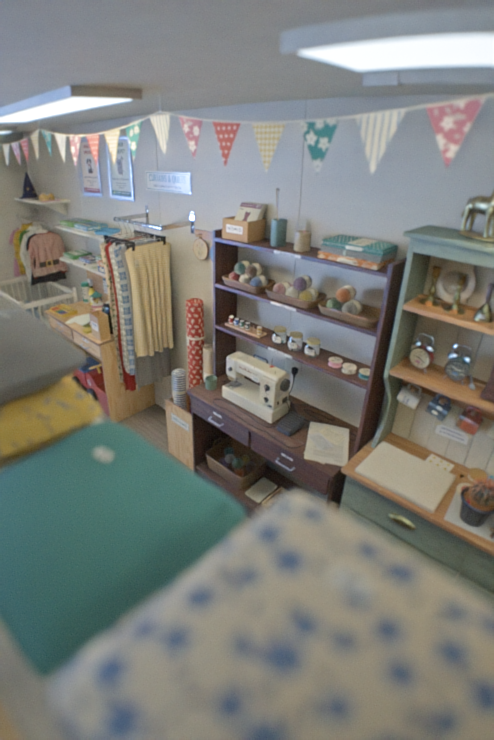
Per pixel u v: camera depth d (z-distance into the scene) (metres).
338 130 1.812
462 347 1.696
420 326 1.807
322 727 0.220
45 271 4.094
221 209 2.497
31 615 0.417
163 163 2.746
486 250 1.312
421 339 1.822
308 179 2.008
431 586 0.310
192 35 0.769
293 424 2.210
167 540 0.504
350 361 2.129
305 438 2.183
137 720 0.237
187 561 0.509
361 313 1.980
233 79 1.324
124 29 0.710
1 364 0.693
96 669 0.273
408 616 0.284
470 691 0.229
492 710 0.216
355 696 0.235
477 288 1.580
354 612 0.290
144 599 0.463
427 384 1.656
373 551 0.343
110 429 0.696
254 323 2.591
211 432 2.915
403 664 0.251
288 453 2.098
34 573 0.449
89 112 2.384
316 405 2.439
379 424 2.158
